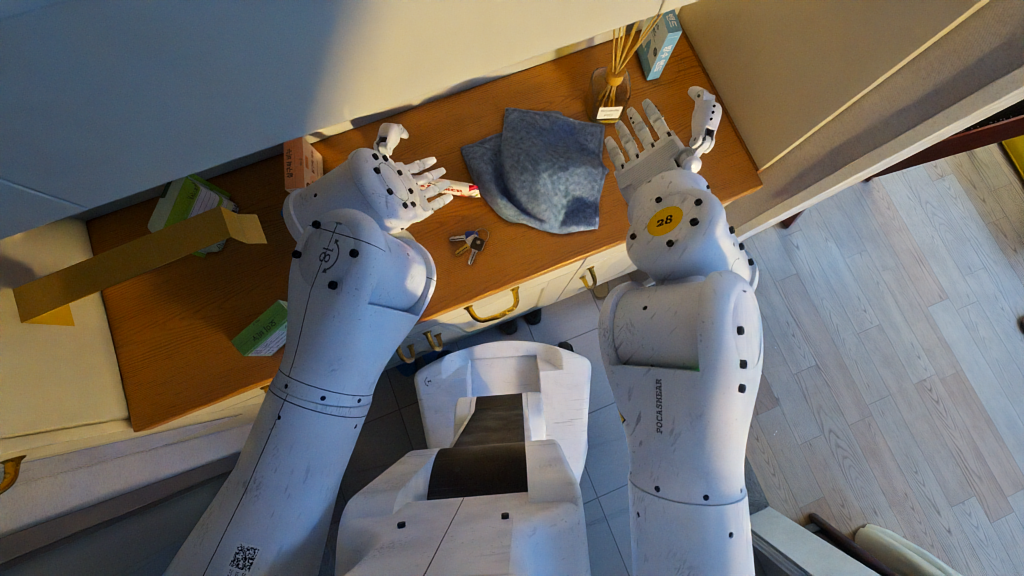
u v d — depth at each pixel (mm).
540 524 257
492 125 681
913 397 1502
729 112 691
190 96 126
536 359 1200
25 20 92
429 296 348
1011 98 395
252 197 650
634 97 695
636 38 716
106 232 635
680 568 230
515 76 698
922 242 1611
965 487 1449
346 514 294
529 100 690
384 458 1427
